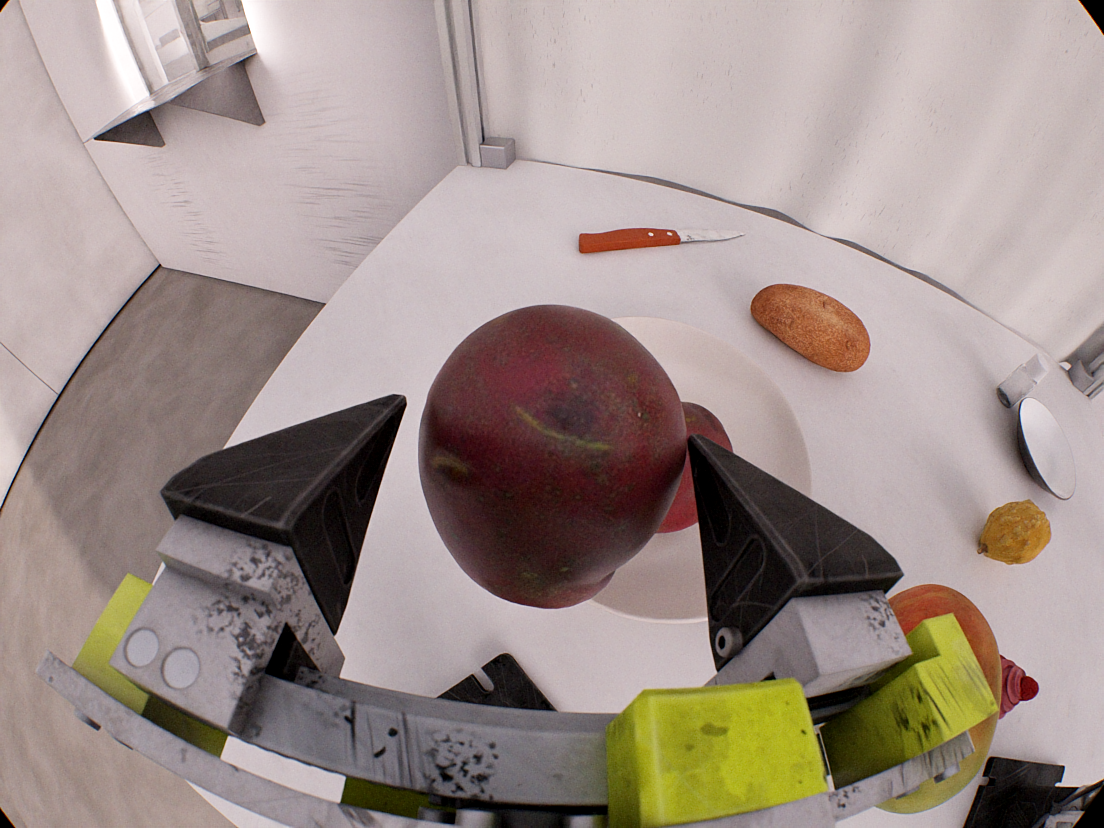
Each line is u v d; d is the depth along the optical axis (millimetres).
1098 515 235
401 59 612
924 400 338
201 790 170
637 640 249
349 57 620
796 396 343
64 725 564
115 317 1586
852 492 294
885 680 54
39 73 553
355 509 78
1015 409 328
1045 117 177
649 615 222
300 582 55
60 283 1172
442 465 95
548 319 92
